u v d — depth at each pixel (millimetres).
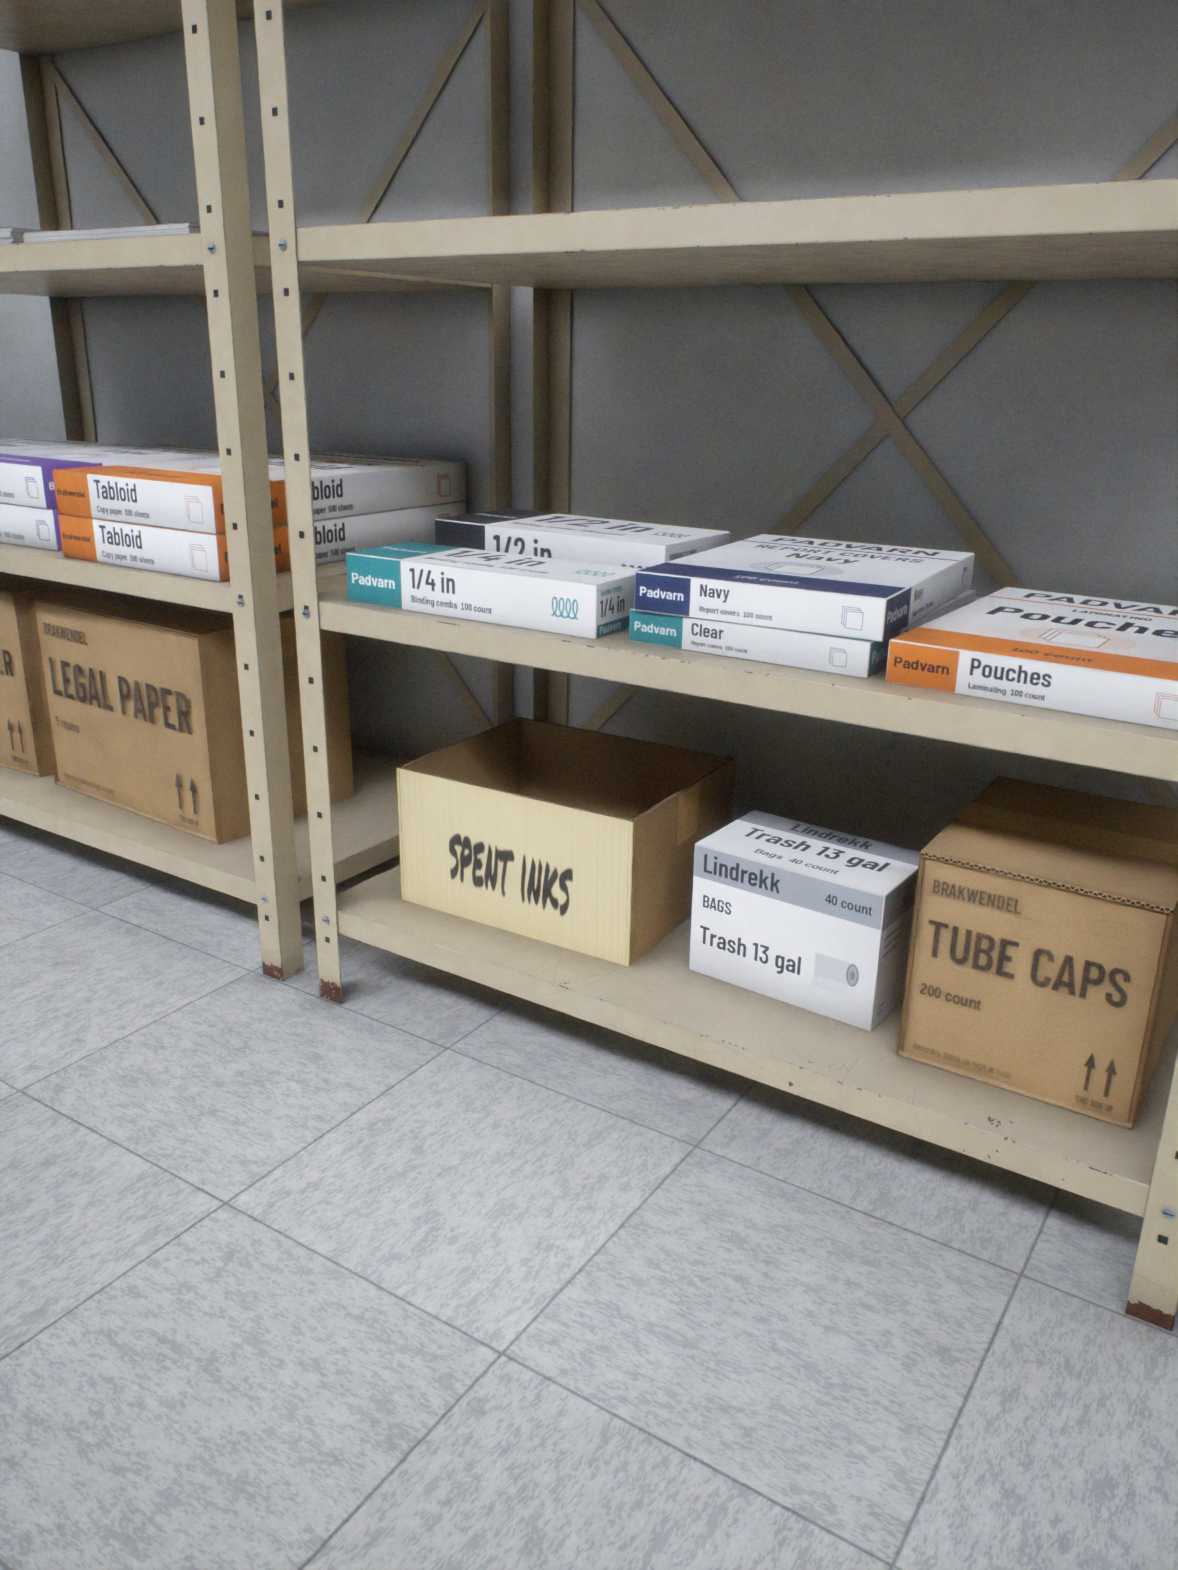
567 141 1440
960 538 1318
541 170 1452
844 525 1386
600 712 1640
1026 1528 778
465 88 1500
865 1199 1081
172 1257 997
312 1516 777
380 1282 974
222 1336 918
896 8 1211
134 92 1805
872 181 1268
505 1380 883
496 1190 1084
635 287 1436
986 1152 988
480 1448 828
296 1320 935
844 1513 786
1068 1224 1054
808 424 1377
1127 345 1180
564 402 1540
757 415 1407
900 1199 1082
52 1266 985
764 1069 1088
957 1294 972
